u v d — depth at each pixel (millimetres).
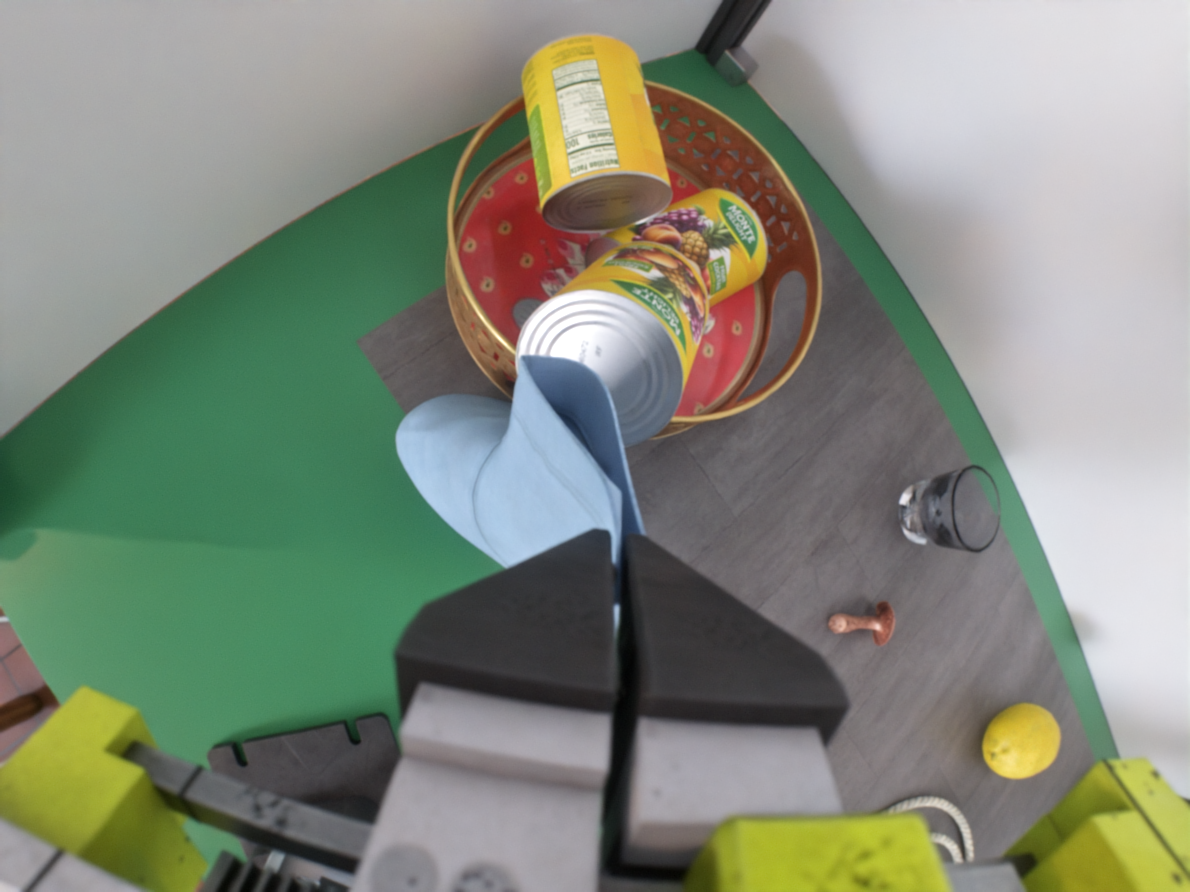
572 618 73
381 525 334
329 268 347
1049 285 355
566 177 268
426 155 377
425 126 351
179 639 287
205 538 302
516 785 53
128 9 139
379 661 321
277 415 326
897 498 441
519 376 172
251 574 307
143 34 152
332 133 292
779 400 421
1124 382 336
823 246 461
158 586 288
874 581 423
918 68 336
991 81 297
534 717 57
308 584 316
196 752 277
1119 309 312
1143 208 260
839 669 402
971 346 459
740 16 401
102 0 129
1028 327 393
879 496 436
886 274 481
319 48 224
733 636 73
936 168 382
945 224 408
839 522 420
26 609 258
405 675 60
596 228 331
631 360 231
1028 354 407
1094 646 486
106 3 131
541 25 316
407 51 268
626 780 59
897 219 448
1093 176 278
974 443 483
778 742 56
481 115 382
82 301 246
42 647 257
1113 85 233
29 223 179
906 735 413
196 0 156
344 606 320
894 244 468
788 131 478
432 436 282
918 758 414
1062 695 484
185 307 317
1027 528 494
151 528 292
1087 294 330
